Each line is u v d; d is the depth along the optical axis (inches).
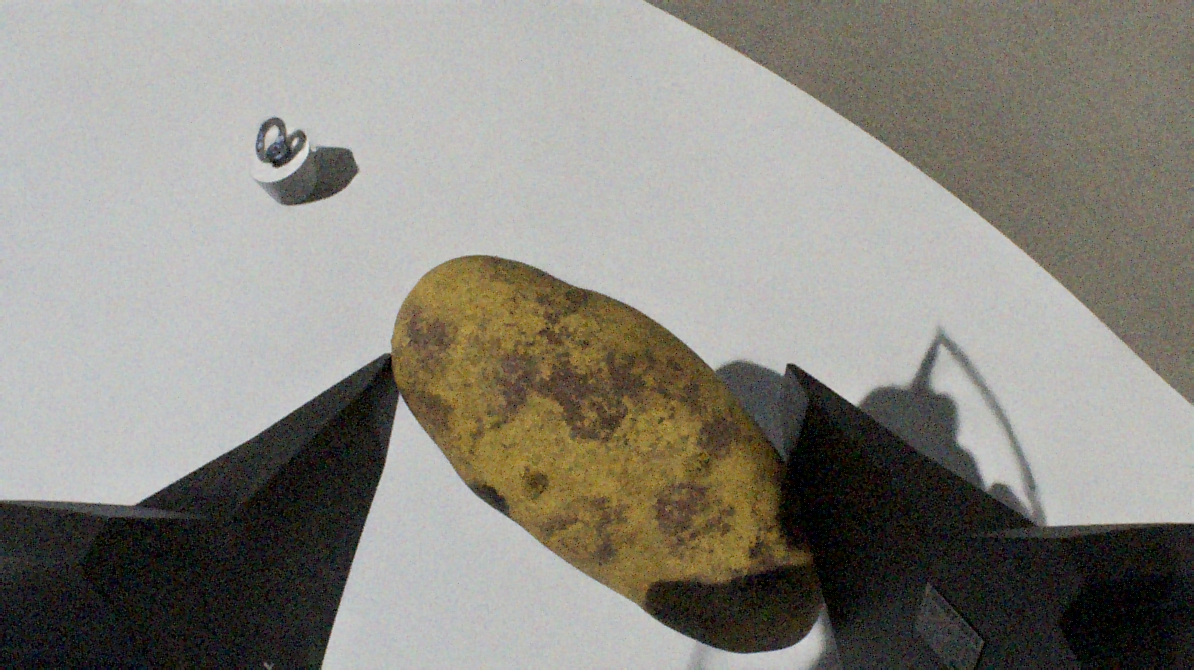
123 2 14.50
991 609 2.49
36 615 1.99
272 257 12.32
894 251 13.62
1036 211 16.18
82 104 13.26
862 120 18.23
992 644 2.45
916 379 12.69
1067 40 11.68
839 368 12.61
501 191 13.20
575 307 4.48
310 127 13.39
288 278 12.20
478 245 12.76
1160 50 10.52
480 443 4.30
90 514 1.98
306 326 11.93
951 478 3.41
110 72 13.65
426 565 10.78
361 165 13.15
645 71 14.58
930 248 13.76
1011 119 14.51
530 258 12.76
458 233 12.81
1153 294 14.95
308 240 12.50
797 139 14.34
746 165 13.94
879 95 17.03
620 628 10.73
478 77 14.14
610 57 14.64
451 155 13.39
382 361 4.69
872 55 16.04
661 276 12.88
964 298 13.44
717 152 13.98
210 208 12.56
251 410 11.31
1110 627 1.98
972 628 2.62
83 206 12.33
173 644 2.31
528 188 13.27
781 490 4.50
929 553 3.01
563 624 10.68
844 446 3.92
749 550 4.28
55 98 13.26
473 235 12.82
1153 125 11.69
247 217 12.56
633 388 4.33
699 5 18.43
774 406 12.24
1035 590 2.21
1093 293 16.68
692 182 13.66
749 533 4.28
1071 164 14.13
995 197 16.94
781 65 18.51
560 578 10.92
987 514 3.07
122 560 2.03
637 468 4.19
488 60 14.33
